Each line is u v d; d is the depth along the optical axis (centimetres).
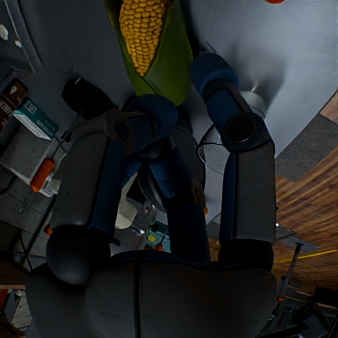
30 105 58.6
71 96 44.4
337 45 17.0
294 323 12.8
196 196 17.6
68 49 34.8
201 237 16.5
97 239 9.2
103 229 9.5
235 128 12.6
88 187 9.8
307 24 17.2
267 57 22.7
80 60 36.2
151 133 15.0
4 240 93.3
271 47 21.5
